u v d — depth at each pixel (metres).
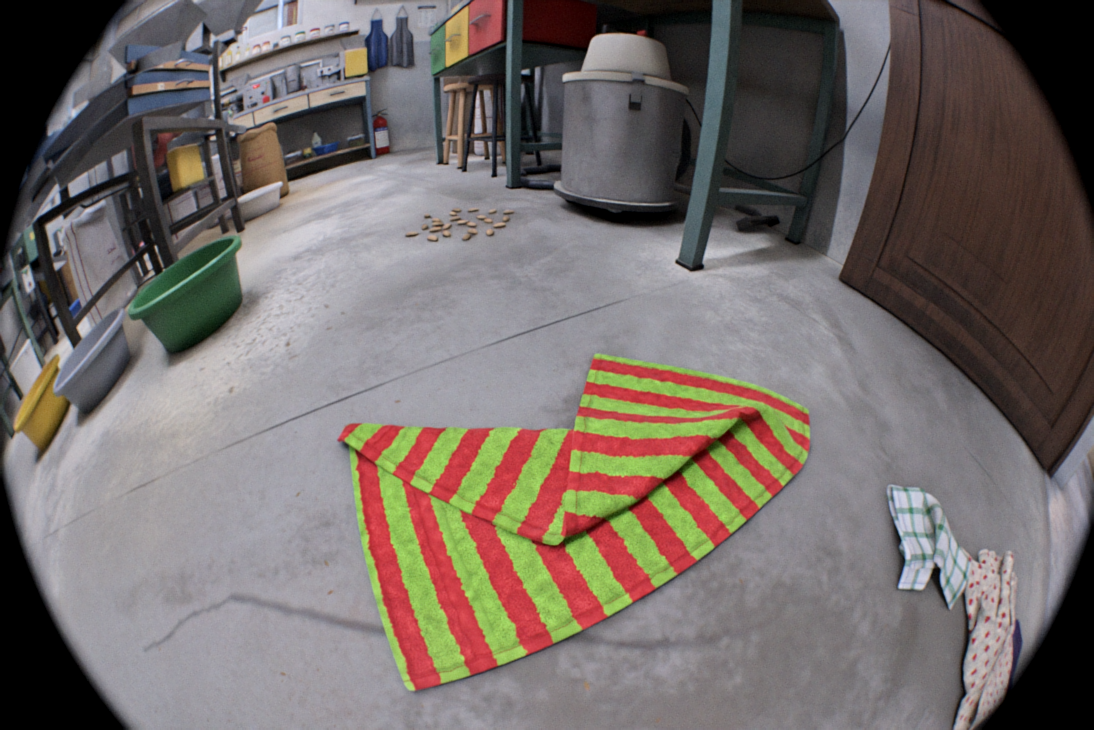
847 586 0.194
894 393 0.391
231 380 0.371
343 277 0.607
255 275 0.654
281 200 1.507
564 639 0.195
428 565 0.227
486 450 0.301
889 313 0.624
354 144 2.472
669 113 0.674
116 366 0.322
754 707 0.135
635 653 0.185
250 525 0.225
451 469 0.290
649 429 0.319
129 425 0.264
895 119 0.382
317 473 0.283
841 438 0.330
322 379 0.385
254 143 1.234
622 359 0.423
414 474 0.285
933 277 0.476
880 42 0.336
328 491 0.271
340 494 0.270
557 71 1.583
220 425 0.308
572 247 0.712
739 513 0.264
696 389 0.386
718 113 0.445
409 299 0.535
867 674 0.119
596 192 0.821
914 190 0.438
